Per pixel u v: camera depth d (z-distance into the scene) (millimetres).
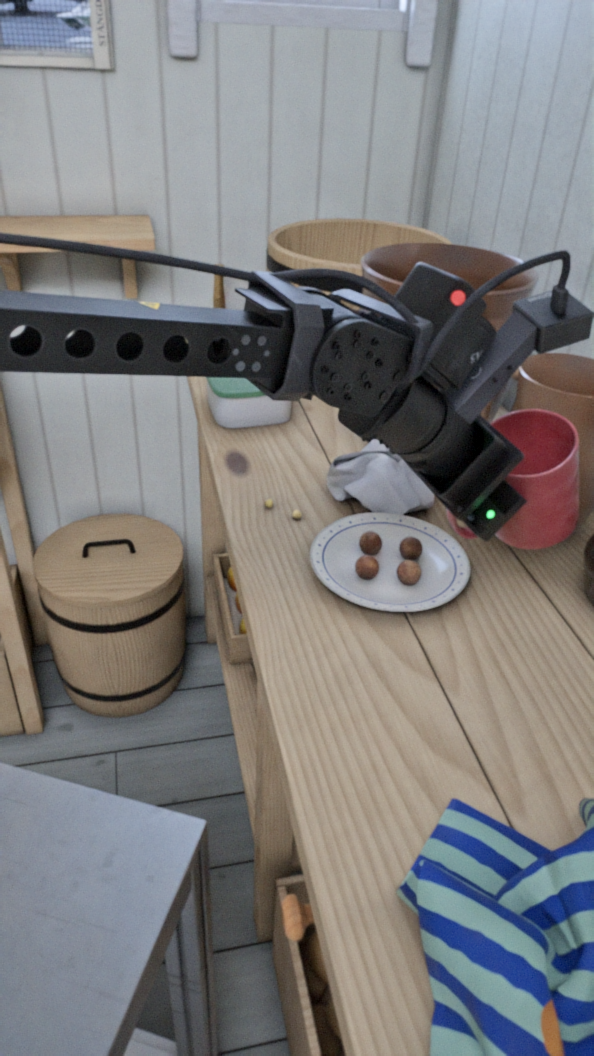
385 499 909
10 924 621
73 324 372
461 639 758
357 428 529
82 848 679
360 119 1354
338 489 956
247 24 1234
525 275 1004
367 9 1259
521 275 1014
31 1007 571
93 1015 568
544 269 1072
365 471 941
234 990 1210
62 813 707
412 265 1084
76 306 381
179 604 1604
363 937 509
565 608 805
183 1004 863
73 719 1651
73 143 1277
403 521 900
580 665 734
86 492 1668
